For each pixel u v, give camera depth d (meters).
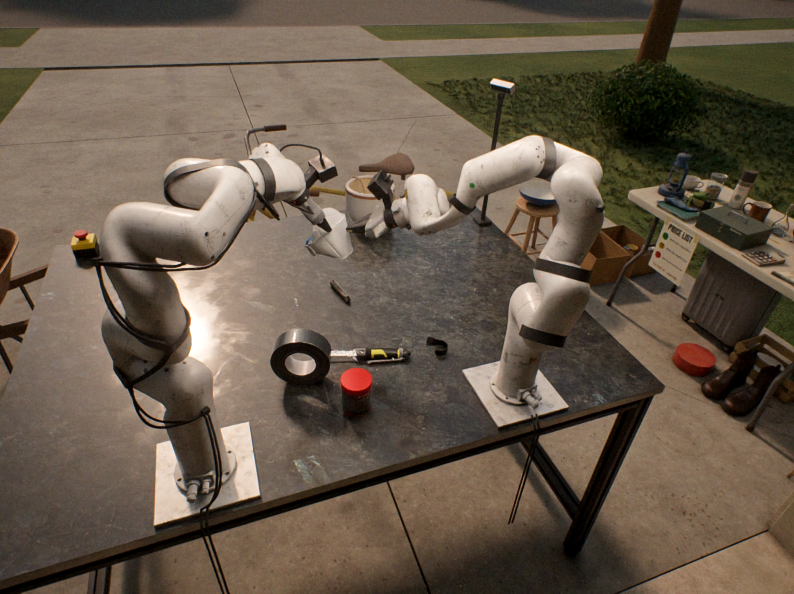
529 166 1.025
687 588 1.825
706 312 2.907
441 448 1.182
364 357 1.420
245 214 0.870
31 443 1.152
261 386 1.317
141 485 1.077
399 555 1.875
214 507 1.031
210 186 0.820
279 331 1.496
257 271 1.746
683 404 2.540
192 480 1.035
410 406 1.282
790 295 2.091
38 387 1.286
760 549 1.954
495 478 2.153
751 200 2.776
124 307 0.798
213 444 0.944
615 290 3.112
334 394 1.304
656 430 2.399
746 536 1.994
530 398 1.258
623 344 2.894
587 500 1.725
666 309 3.184
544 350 1.103
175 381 0.897
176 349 0.851
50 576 0.979
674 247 2.586
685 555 1.922
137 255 0.789
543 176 1.085
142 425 1.203
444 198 1.263
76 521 1.010
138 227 0.768
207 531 0.997
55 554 0.957
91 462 1.118
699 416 2.481
